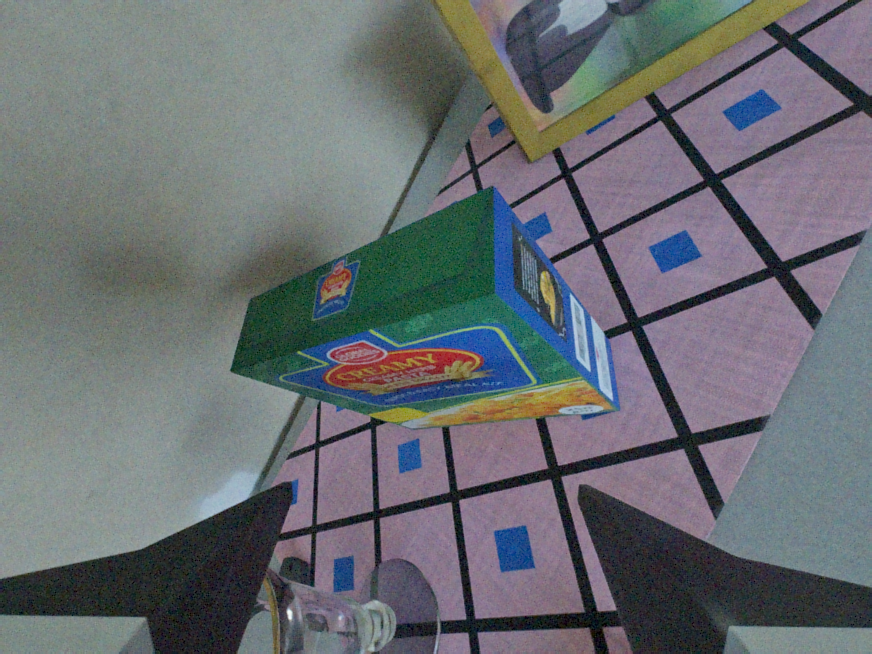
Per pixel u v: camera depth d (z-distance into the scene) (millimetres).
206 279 293
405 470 257
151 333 277
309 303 152
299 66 301
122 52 233
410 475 253
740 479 160
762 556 148
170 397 295
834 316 161
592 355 169
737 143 206
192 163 269
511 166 302
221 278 300
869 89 180
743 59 221
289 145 310
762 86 210
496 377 158
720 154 210
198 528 92
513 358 139
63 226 234
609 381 185
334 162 338
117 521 291
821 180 178
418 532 235
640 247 217
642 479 177
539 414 207
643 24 221
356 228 369
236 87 276
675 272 201
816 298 164
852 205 168
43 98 216
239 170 290
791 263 173
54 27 213
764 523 151
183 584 71
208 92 266
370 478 272
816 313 162
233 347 318
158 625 64
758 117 205
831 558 138
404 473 256
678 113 233
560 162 274
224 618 84
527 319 114
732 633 60
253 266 313
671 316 195
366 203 369
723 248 192
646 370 193
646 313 202
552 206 264
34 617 62
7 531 250
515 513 205
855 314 158
